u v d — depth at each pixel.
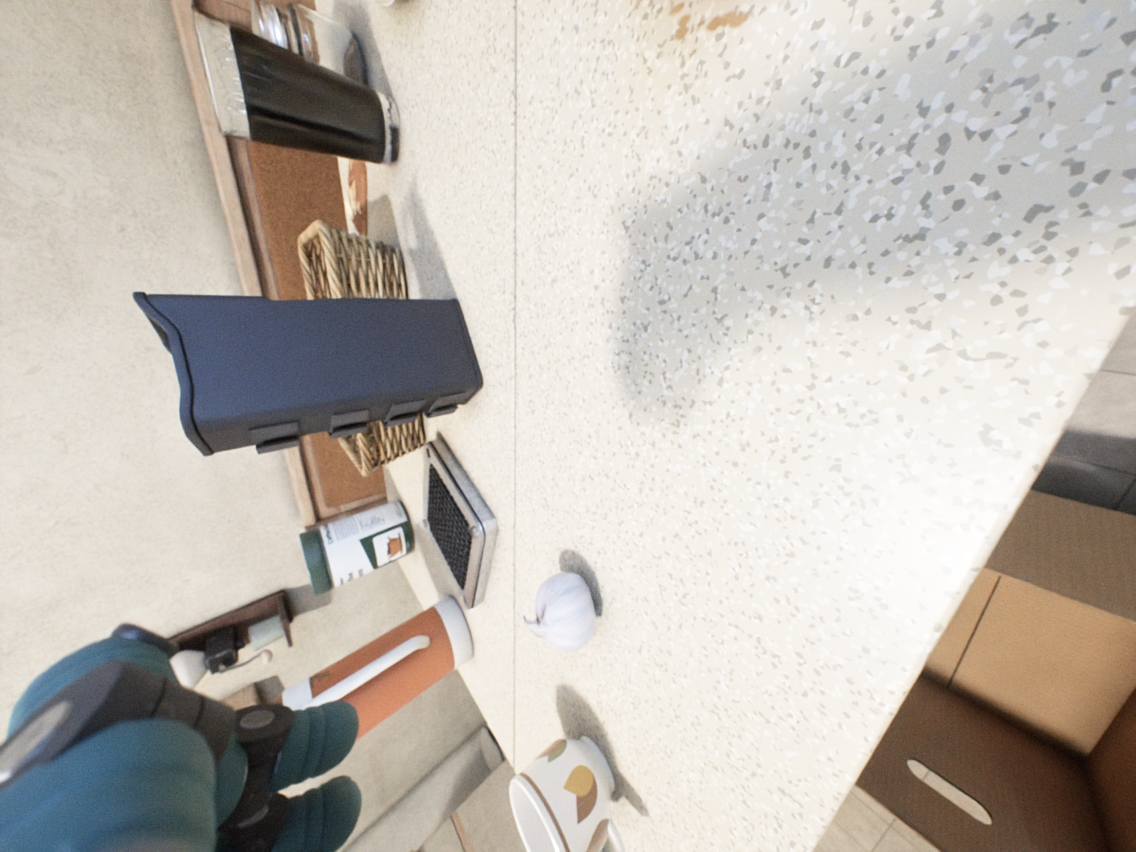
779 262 0.134
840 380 0.127
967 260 0.100
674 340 0.173
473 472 0.386
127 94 0.689
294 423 0.238
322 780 1.456
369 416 0.288
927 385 0.111
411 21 0.299
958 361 0.105
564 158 0.203
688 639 0.204
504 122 0.235
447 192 0.310
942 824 0.504
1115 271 0.083
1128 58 0.077
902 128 0.104
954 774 0.558
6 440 0.705
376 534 0.597
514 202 0.246
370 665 0.402
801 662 0.157
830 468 0.135
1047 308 0.091
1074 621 0.553
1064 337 0.090
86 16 0.637
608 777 0.291
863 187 0.113
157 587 0.927
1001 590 0.605
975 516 0.108
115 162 0.701
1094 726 0.558
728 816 0.207
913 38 0.099
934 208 0.102
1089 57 0.081
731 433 0.161
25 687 0.817
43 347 0.704
